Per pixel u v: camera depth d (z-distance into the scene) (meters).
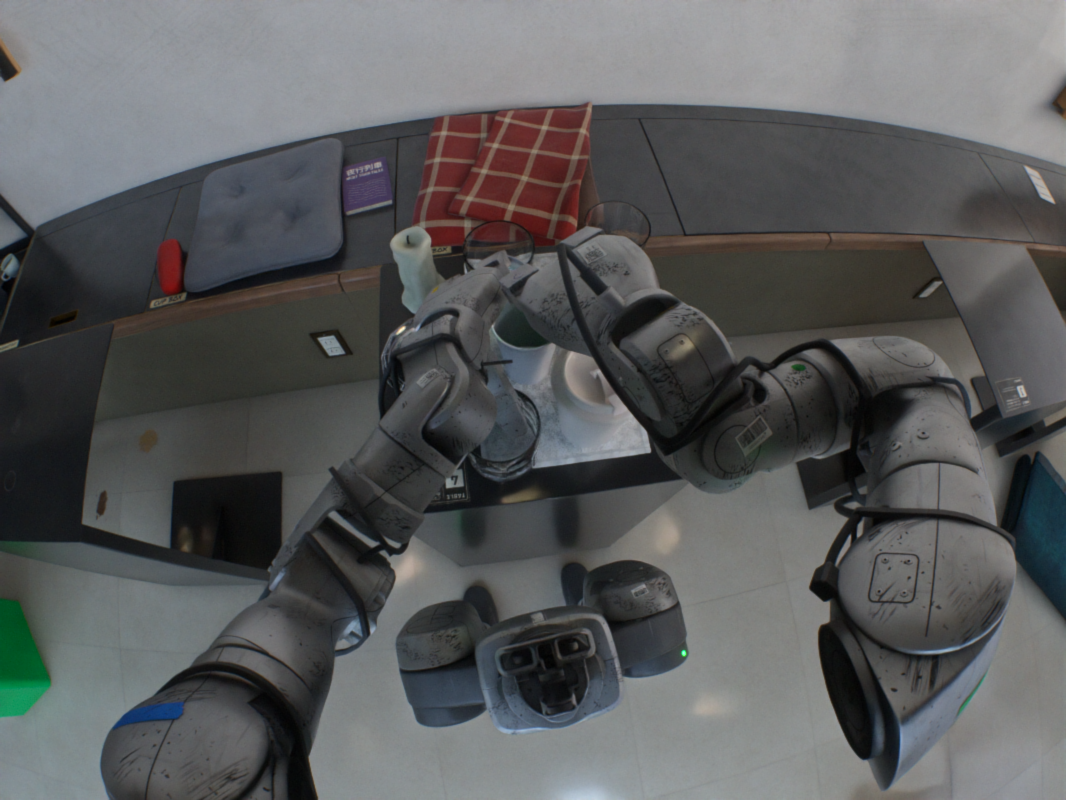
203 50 0.808
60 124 0.800
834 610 0.170
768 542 1.245
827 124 1.224
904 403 0.260
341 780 0.985
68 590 1.085
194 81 0.869
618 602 0.531
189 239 0.995
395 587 1.176
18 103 0.685
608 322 0.277
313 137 1.121
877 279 1.248
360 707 1.060
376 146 1.103
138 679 1.020
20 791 0.789
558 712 0.359
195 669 0.166
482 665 0.443
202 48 0.802
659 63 1.080
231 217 0.966
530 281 0.337
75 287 0.945
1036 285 0.748
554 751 1.043
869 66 1.072
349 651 0.280
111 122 0.868
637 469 0.586
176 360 1.092
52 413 0.578
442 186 0.988
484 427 0.340
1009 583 0.128
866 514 0.185
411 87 1.054
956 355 1.492
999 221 1.148
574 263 0.265
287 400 1.345
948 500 0.174
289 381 1.302
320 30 0.860
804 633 1.156
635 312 0.291
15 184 0.874
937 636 0.127
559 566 1.212
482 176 0.999
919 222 1.101
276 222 0.964
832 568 0.171
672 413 0.252
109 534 0.580
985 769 0.966
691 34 1.003
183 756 0.117
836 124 1.229
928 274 1.246
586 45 1.017
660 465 0.589
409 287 0.615
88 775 0.876
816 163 1.149
